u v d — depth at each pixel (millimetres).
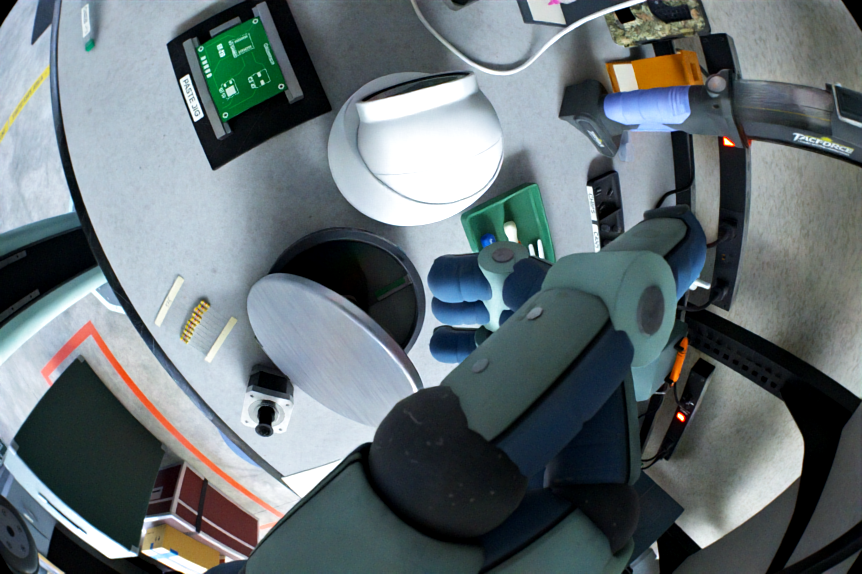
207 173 172
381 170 147
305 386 211
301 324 155
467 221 246
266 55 144
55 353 587
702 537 593
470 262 68
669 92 150
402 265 236
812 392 187
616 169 309
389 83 174
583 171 291
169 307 190
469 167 143
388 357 139
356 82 189
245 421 208
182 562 648
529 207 277
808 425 168
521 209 274
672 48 236
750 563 136
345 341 146
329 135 197
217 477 1099
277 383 227
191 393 219
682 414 492
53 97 69
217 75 136
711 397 556
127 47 97
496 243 69
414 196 155
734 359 388
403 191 153
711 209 424
